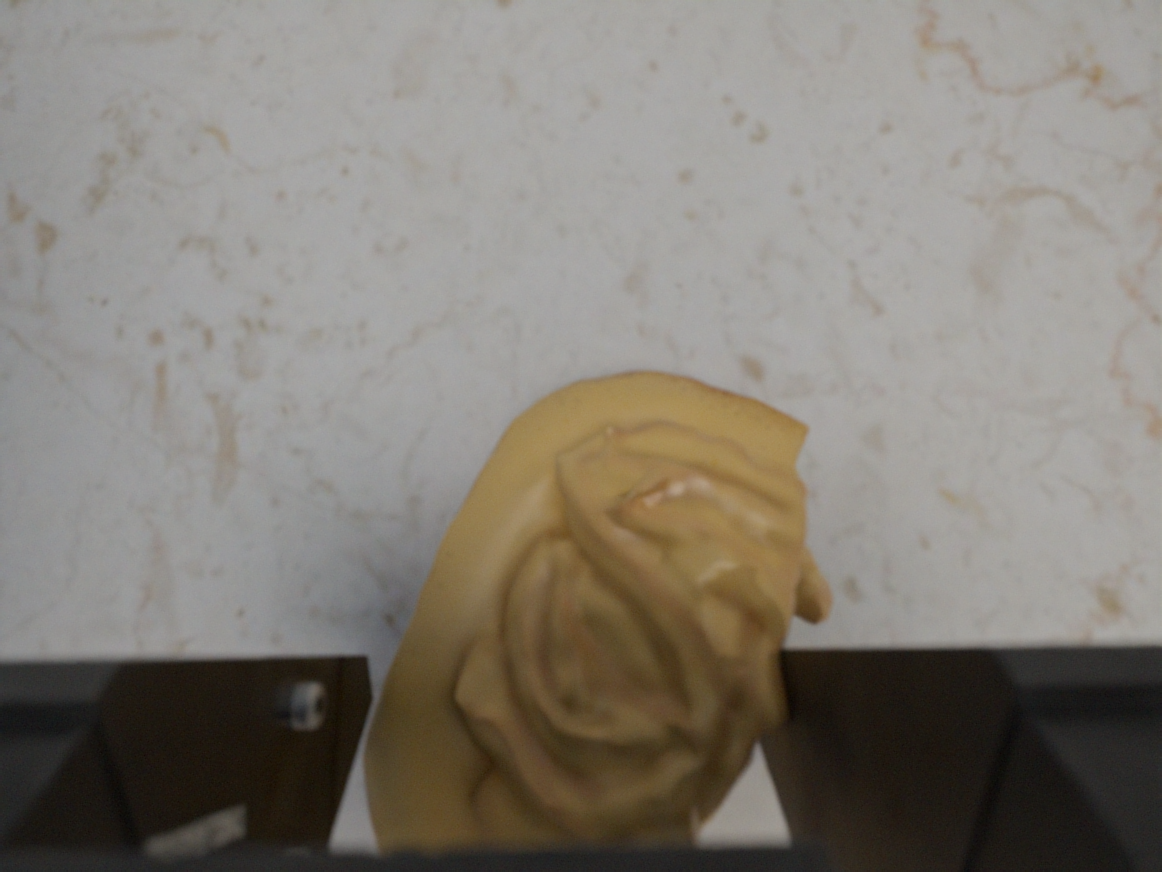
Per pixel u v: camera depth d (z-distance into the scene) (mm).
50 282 202
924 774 79
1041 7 211
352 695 140
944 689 75
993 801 67
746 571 131
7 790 56
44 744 60
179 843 76
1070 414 192
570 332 198
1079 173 203
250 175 207
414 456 193
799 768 120
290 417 195
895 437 191
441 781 150
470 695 146
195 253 203
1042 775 60
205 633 186
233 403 196
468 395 195
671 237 202
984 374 194
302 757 112
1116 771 57
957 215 201
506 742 139
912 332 196
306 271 202
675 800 127
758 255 200
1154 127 205
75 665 66
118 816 66
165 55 213
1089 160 203
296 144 208
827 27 211
